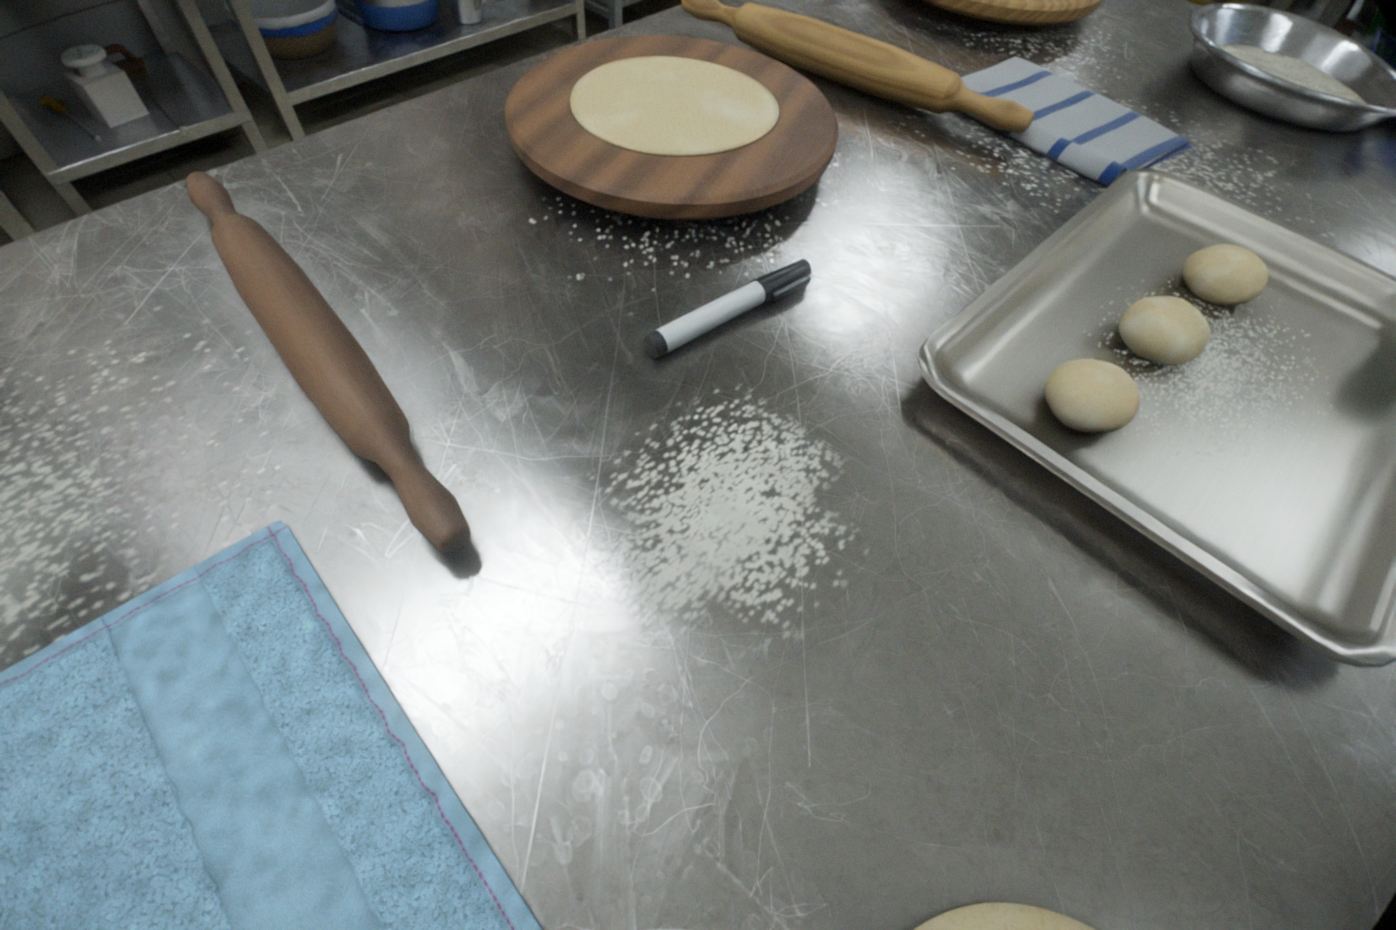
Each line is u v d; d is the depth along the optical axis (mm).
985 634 285
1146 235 476
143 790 227
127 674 249
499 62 2352
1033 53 671
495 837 228
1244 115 614
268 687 250
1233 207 473
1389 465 349
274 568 279
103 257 397
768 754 250
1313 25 680
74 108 1689
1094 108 588
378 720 246
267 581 275
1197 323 375
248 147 1925
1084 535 319
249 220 379
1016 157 539
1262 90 596
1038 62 658
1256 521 327
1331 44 674
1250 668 283
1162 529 298
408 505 277
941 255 450
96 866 213
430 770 236
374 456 295
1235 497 335
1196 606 299
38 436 317
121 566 280
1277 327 421
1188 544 294
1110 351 397
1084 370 346
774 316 402
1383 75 635
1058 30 713
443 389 350
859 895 225
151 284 386
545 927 214
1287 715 271
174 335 362
